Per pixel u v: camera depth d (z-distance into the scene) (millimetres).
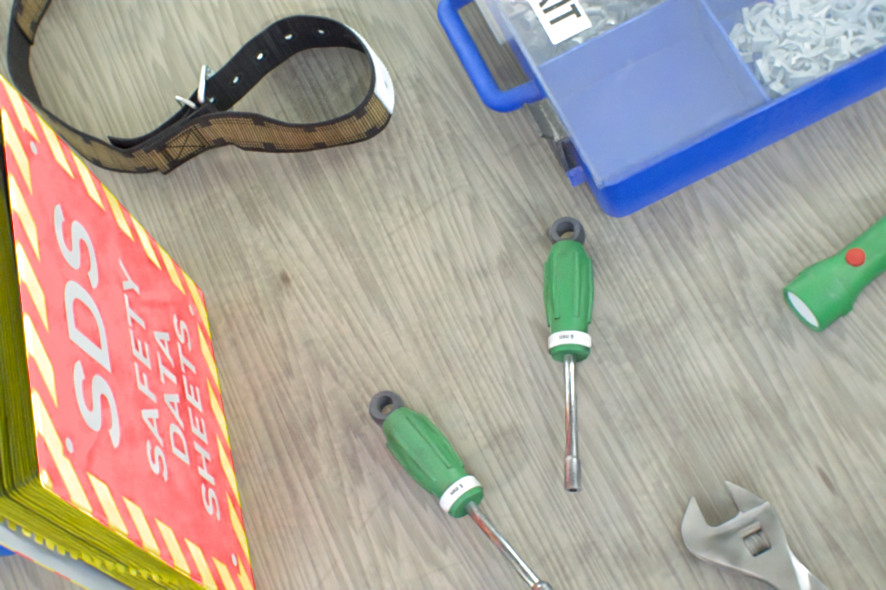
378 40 1188
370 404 1032
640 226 1066
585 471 1000
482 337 1059
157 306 1005
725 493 971
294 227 1134
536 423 1022
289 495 1044
